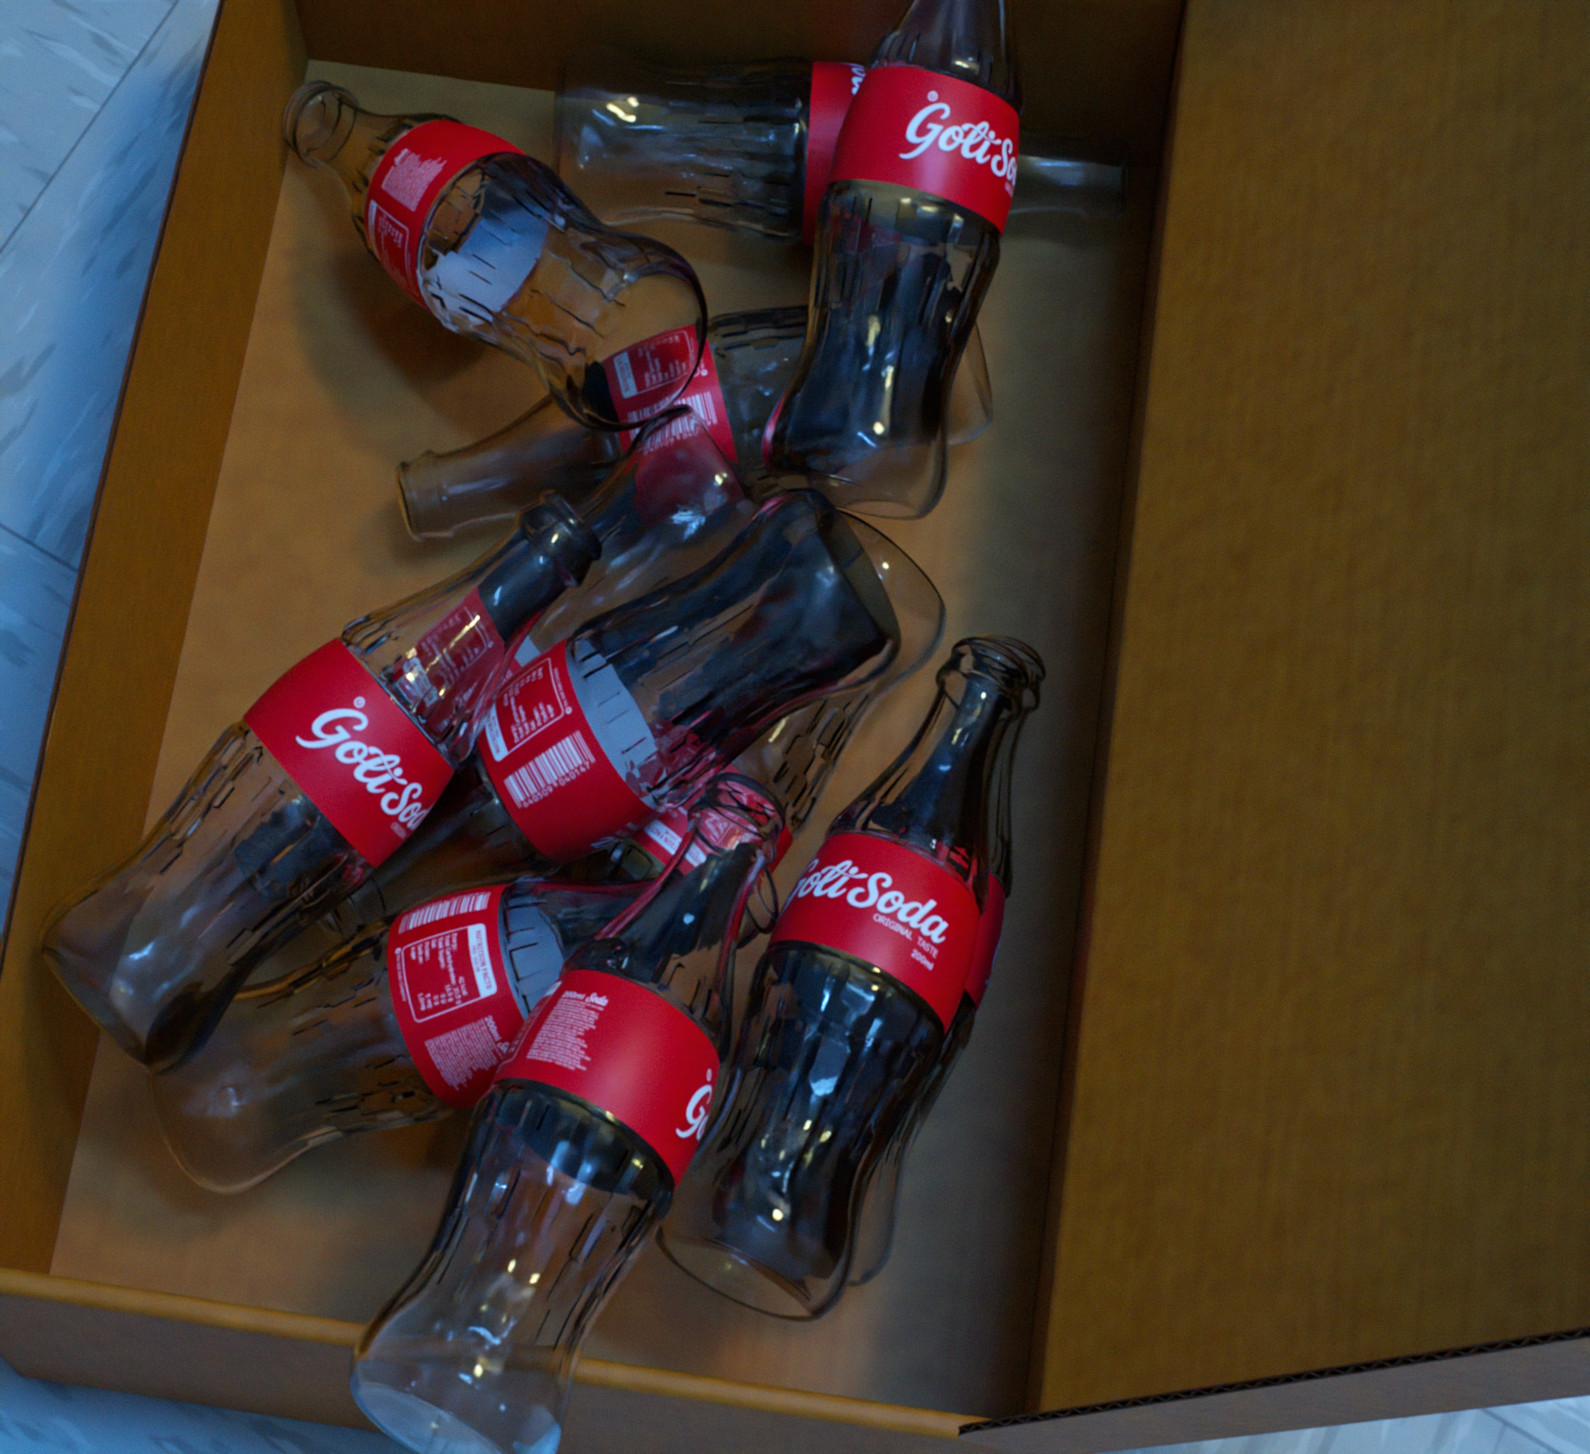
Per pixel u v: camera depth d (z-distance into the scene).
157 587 0.961
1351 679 0.806
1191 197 0.922
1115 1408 0.722
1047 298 1.032
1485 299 0.812
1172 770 0.849
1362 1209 0.746
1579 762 0.738
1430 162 0.845
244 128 0.997
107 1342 0.856
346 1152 0.936
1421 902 0.763
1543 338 0.791
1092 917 0.855
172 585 0.975
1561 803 0.738
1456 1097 0.735
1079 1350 0.806
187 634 0.992
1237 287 0.892
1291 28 0.910
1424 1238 0.729
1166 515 0.885
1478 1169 0.723
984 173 0.922
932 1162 0.935
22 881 0.866
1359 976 0.771
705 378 0.965
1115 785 0.865
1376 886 0.776
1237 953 0.807
